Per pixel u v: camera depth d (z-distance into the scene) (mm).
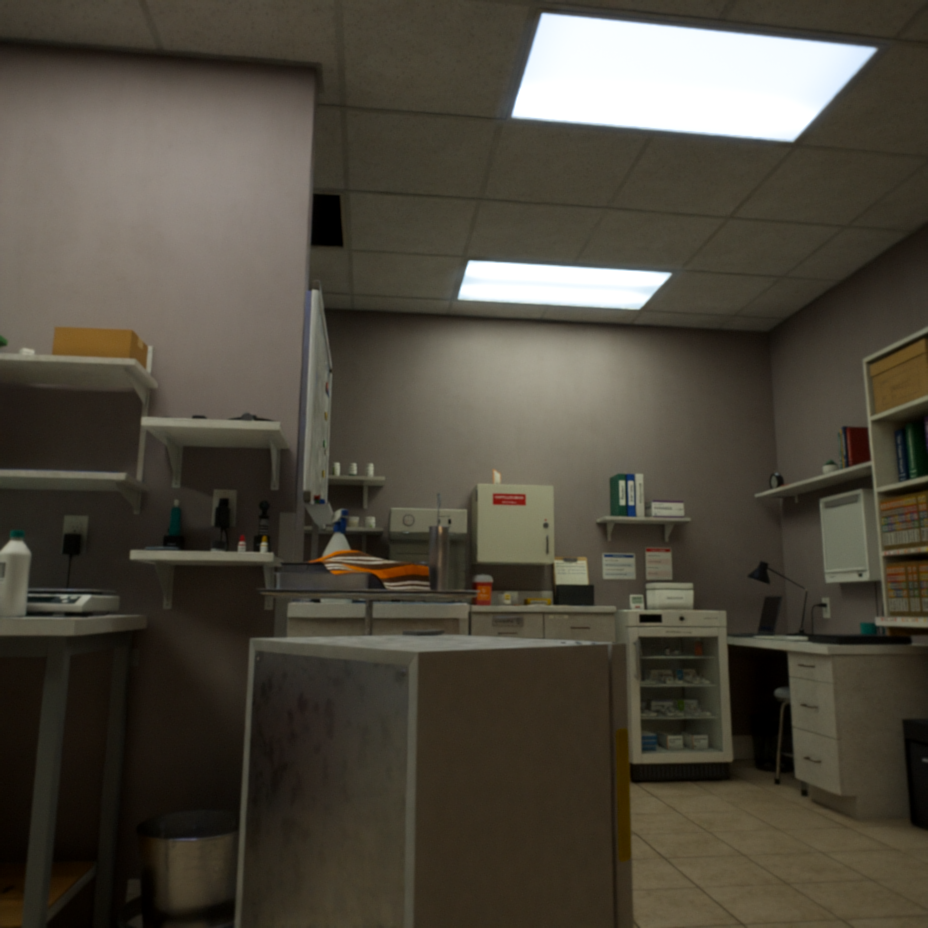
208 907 1945
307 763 1197
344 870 1093
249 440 2358
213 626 2367
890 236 3949
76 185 2555
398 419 4904
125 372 2246
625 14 2478
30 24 2537
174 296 2530
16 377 2349
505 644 1240
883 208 3674
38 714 2264
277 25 2540
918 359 3387
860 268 4313
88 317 2484
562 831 1168
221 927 1910
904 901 2464
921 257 3846
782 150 3214
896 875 2706
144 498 2408
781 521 5096
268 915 1226
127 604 2348
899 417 3617
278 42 2618
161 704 2310
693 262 4271
